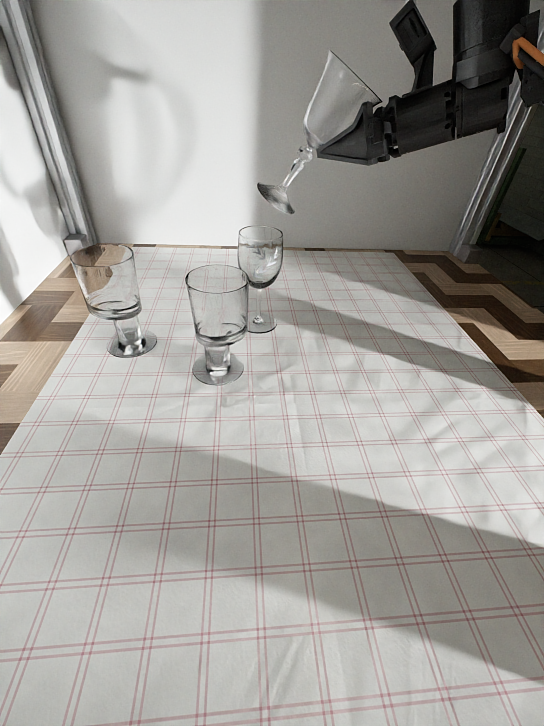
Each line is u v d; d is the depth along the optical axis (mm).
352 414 426
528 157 3147
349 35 607
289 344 533
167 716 217
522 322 628
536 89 305
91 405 414
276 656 242
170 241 820
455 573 291
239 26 588
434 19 602
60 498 322
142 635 247
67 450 363
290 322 583
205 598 267
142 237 809
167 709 219
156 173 724
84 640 243
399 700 228
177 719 216
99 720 214
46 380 444
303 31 599
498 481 363
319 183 762
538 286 2507
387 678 236
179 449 372
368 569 289
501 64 314
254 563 288
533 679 240
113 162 705
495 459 385
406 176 767
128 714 216
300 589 275
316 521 319
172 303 610
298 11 582
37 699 219
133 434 384
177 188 746
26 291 599
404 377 487
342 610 266
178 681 229
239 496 334
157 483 340
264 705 223
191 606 262
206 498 330
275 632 253
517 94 671
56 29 573
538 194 3047
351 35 607
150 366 475
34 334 519
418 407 442
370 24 600
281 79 639
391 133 379
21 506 315
